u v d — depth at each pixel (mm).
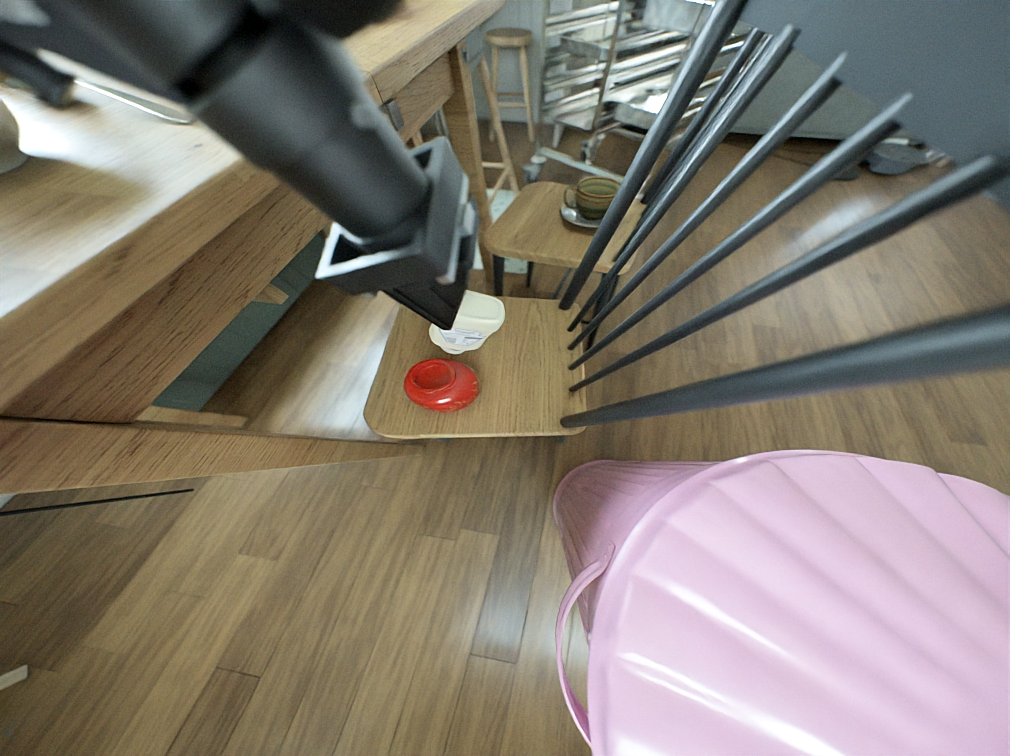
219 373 848
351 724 540
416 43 291
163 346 213
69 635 601
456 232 125
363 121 78
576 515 416
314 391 885
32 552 674
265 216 260
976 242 1257
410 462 780
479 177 692
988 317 58
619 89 980
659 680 148
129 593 637
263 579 650
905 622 138
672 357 953
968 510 185
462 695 560
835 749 119
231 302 250
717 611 155
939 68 85
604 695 152
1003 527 175
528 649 594
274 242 273
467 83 521
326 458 401
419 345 438
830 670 131
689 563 170
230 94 64
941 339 63
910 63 92
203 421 724
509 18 1411
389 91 271
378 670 577
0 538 688
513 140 1715
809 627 143
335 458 421
